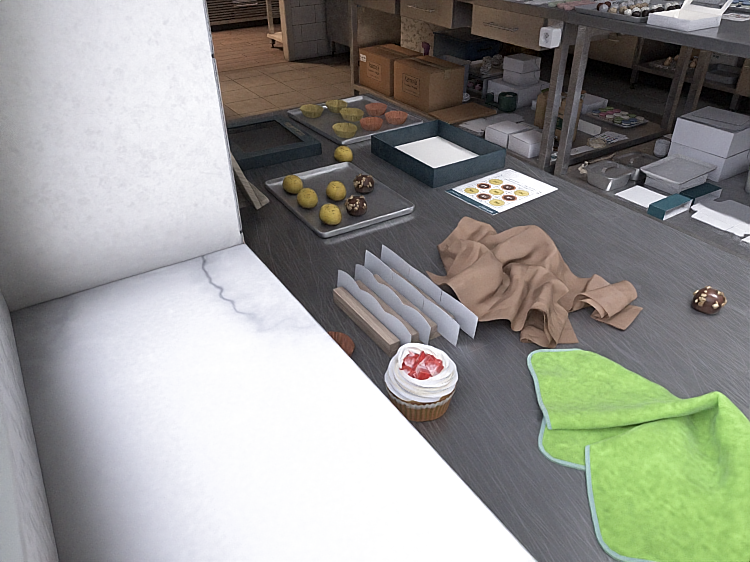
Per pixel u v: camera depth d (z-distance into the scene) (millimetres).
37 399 367
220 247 519
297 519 295
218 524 293
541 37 2380
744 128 2459
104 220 453
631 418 502
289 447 333
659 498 459
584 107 3296
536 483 478
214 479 316
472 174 984
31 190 415
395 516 296
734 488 447
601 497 463
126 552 281
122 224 462
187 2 413
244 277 481
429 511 298
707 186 2400
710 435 504
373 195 927
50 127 403
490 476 484
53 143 409
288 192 930
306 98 4442
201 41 431
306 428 345
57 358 400
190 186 478
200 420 351
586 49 2334
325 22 5434
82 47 392
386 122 1217
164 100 436
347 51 5690
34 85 387
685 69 2930
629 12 2141
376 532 289
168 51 422
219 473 319
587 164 2673
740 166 2575
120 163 440
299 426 346
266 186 949
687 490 458
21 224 422
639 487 468
